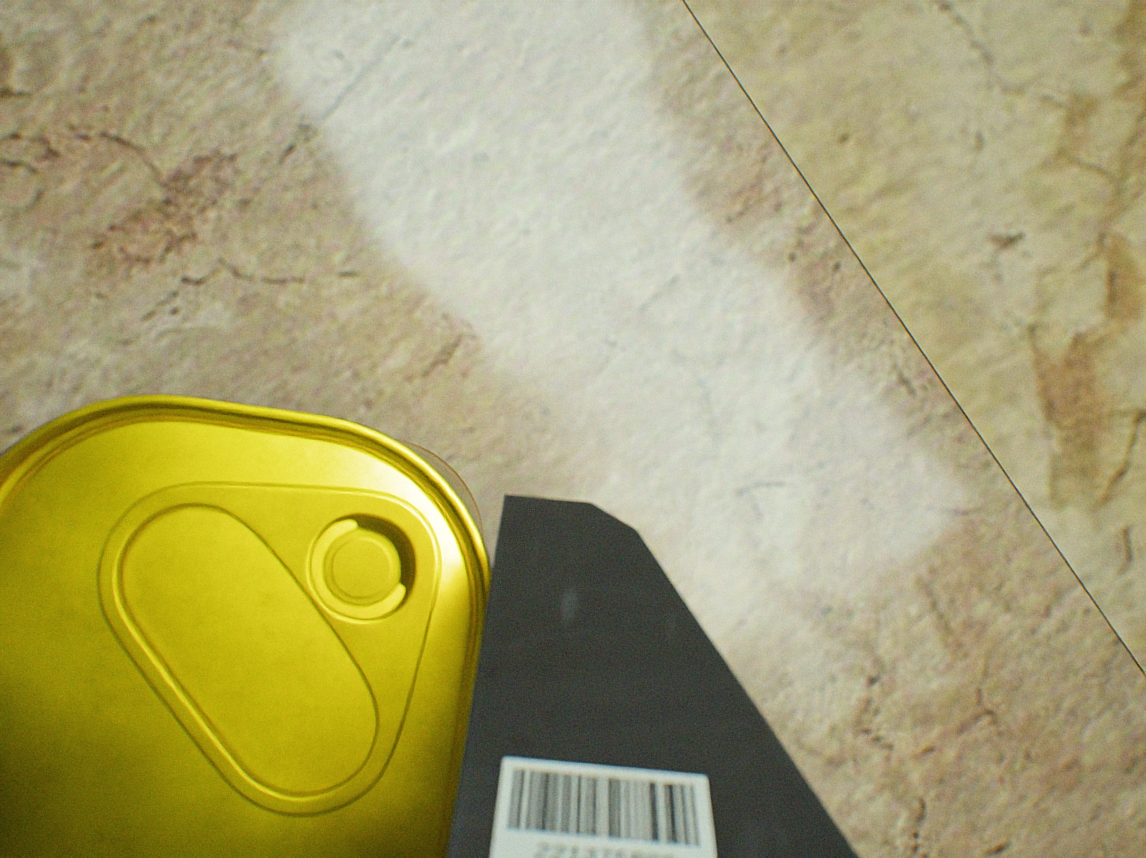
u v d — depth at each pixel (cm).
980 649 19.3
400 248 18.4
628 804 7.0
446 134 18.5
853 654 19.1
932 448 19.2
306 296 18.2
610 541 10.1
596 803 7.0
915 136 19.2
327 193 18.3
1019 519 19.4
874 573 19.1
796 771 7.5
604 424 18.7
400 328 18.4
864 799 19.1
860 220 19.1
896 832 19.1
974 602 19.3
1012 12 19.3
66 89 17.9
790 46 19.0
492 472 18.5
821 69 19.0
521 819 6.8
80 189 17.9
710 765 7.5
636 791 7.1
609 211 18.7
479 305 18.5
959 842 19.2
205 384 18.1
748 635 18.9
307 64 18.3
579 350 18.7
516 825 6.8
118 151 18.0
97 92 18.0
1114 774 19.5
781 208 19.0
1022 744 19.3
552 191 18.6
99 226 17.9
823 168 19.0
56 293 17.9
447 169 18.5
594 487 18.7
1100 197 19.5
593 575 9.5
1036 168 19.4
